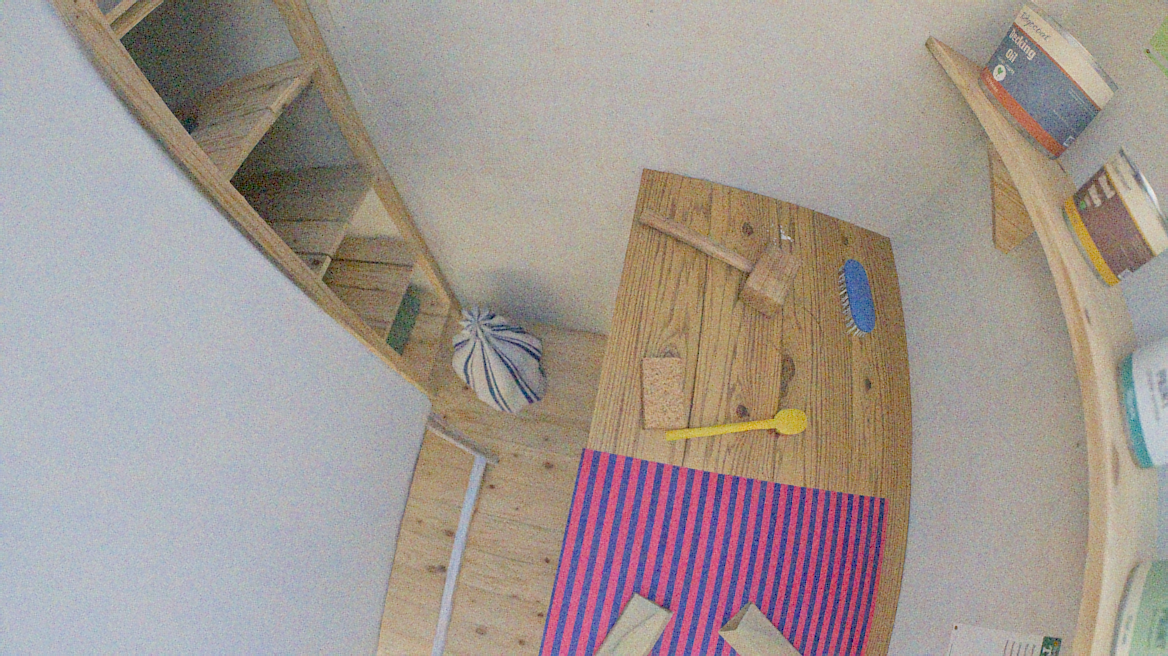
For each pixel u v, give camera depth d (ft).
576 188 2.969
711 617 1.790
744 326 2.257
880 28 1.159
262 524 1.154
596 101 2.154
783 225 2.493
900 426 2.080
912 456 2.035
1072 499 0.821
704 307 2.290
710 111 2.049
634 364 2.182
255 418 1.094
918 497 1.890
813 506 1.947
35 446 0.292
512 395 4.534
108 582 0.467
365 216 3.683
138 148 0.429
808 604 1.791
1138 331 0.543
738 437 2.068
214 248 0.787
